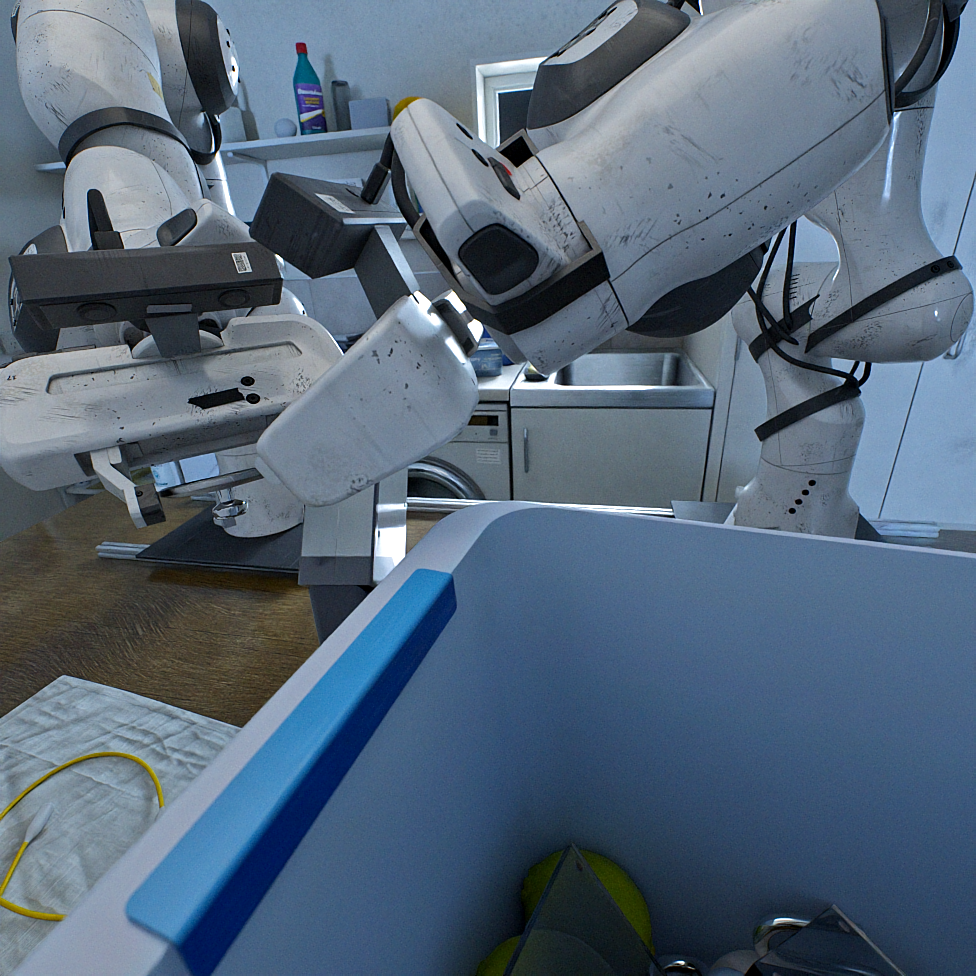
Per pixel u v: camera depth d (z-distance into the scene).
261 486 0.867
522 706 0.276
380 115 1.739
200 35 0.564
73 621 0.737
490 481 1.687
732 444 1.463
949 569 0.190
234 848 0.104
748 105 0.187
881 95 0.188
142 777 0.503
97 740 0.546
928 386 1.313
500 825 0.268
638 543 0.229
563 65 0.242
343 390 0.189
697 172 0.196
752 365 1.370
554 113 0.251
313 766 0.122
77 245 0.369
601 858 0.294
